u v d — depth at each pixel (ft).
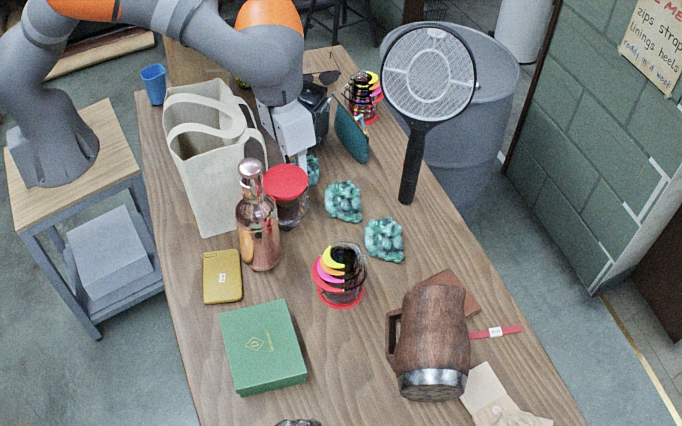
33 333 5.323
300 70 3.053
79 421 4.720
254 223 2.857
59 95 3.756
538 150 6.557
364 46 9.491
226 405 2.683
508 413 2.651
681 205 5.215
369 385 2.823
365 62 9.133
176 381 5.193
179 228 3.450
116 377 5.131
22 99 3.303
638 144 4.805
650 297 6.047
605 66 4.935
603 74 5.004
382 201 3.709
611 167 5.306
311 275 3.279
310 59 4.814
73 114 3.917
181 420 4.910
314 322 3.065
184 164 2.876
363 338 3.015
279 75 2.808
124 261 5.181
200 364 2.830
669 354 5.606
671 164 4.410
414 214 3.648
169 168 3.808
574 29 5.202
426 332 2.603
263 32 2.697
